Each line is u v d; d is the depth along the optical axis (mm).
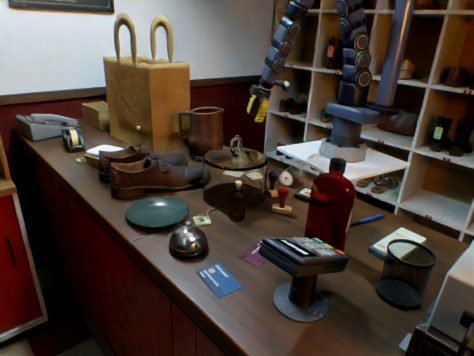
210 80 2164
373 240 806
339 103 1155
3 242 1358
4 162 1298
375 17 1842
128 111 1313
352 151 1146
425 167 2131
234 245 762
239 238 789
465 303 395
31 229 1721
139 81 1205
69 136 1252
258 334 541
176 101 1265
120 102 1337
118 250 945
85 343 1572
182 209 879
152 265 689
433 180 2160
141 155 1061
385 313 594
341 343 532
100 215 859
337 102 1176
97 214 874
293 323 565
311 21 2515
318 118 2407
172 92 1238
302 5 914
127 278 948
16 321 1504
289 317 571
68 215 1278
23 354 1502
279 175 1066
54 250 1679
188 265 691
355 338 542
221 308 589
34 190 1668
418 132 1830
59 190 1287
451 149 1769
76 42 1577
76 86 1642
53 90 1574
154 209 885
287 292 620
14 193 1304
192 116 1170
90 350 1540
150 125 1221
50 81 1557
